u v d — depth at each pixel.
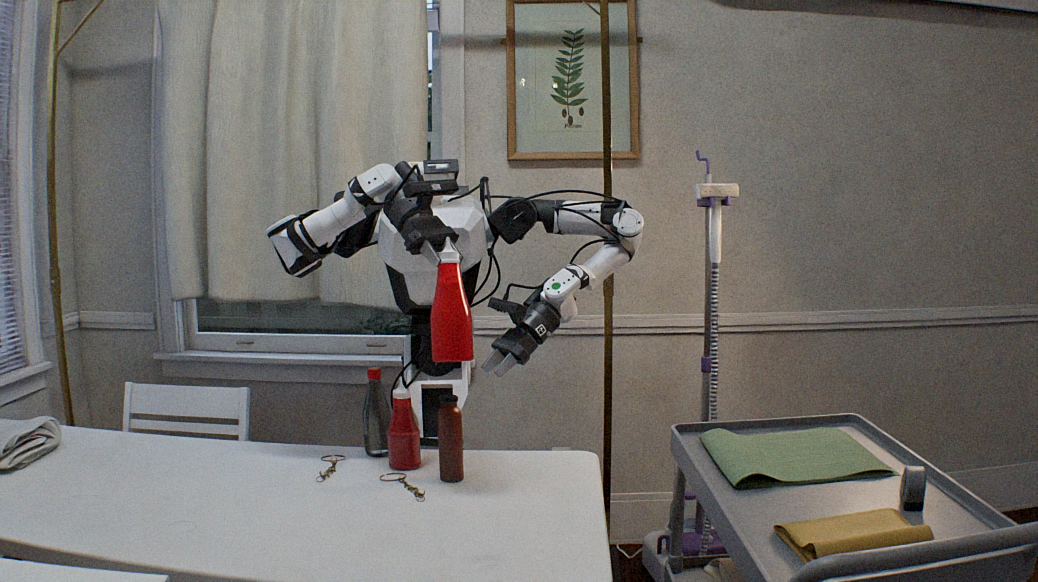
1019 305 2.823
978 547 0.857
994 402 2.874
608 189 2.503
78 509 1.440
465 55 2.854
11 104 2.542
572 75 2.832
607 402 2.561
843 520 1.133
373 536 1.430
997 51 2.754
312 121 2.538
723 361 2.908
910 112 2.796
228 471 1.752
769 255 2.868
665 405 2.931
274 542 1.379
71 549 1.250
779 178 2.842
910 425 2.898
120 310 2.998
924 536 1.024
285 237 1.755
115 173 2.950
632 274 2.895
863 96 2.800
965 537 0.868
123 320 2.980
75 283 2.996
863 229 2.843
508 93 2.824
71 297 2.962
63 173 2.898
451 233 1.715
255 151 2.548
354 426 2.991
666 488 2.959
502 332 2.922
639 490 2.964
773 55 2.804
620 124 2.840
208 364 2.983
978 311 2.828
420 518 1.524
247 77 2.496
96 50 2.911
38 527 1.323
